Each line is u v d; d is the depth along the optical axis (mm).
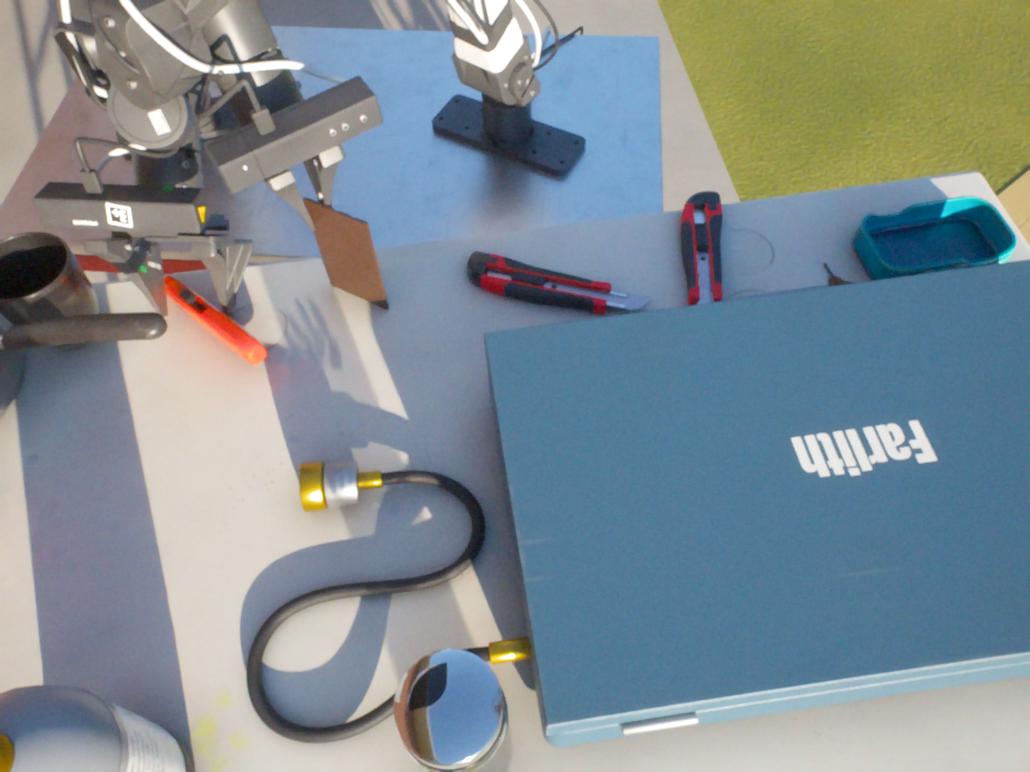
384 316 805
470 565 663
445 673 460
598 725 523
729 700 515
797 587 545
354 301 817
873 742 584
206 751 593
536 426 618
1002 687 602
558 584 551
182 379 771
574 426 617
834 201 873
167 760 533
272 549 675
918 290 679
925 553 556
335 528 684
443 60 1148
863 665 517
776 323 665
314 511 693
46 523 694
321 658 626
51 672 627
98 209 634
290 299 820
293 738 587
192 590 658
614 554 561
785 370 640
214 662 627
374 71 1138
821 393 627
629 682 515
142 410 753
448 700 449
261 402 754
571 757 583
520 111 993
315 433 735
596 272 829
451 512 689
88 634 642
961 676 558
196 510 697
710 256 816
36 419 751
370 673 619
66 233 984
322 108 580
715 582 548
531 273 811
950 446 600
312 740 585
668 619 536
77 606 654
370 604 648
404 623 639
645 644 527
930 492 580
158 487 709
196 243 692
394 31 1187
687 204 856
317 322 804
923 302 672
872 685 541
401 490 701
